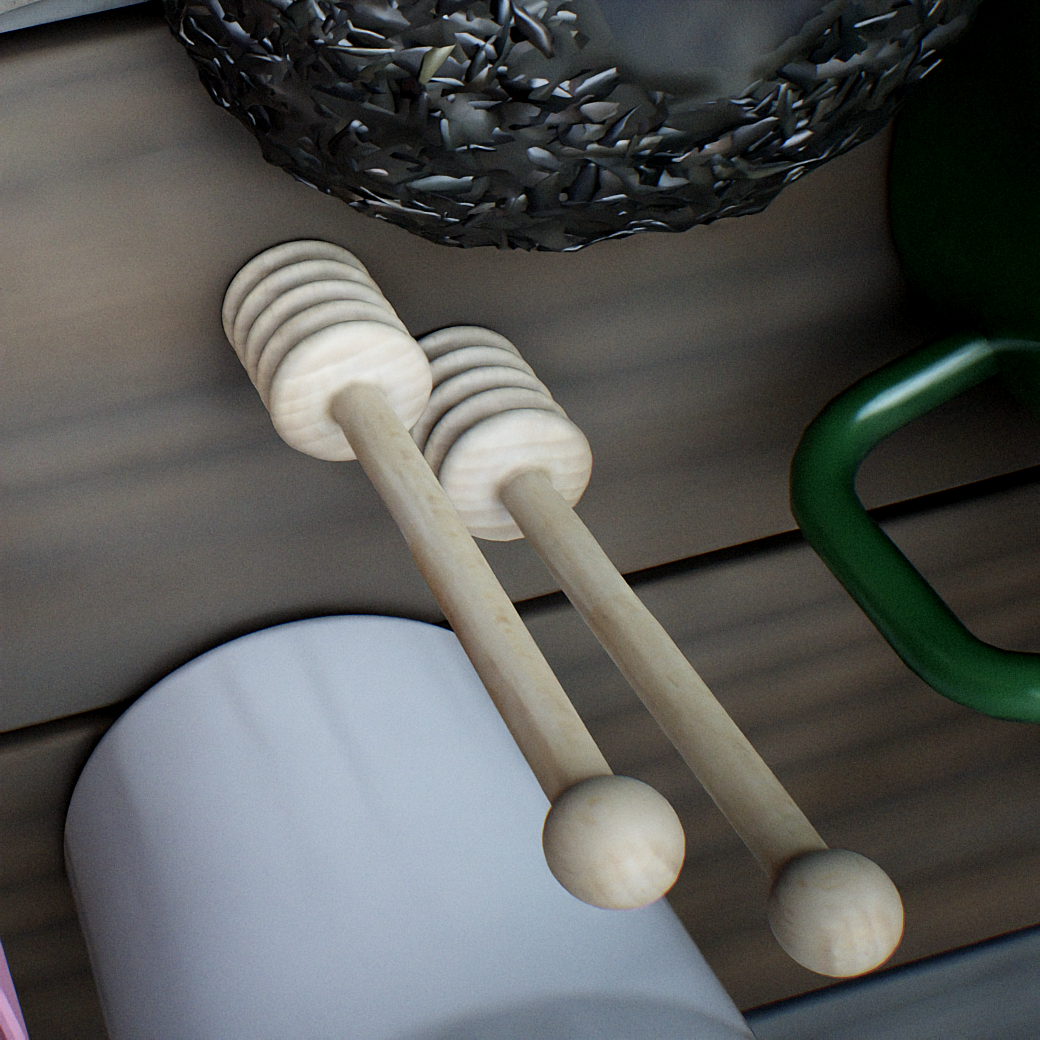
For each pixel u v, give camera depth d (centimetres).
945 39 24.0
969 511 32.5
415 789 26.7
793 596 32.5
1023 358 26.6
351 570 30.4
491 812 26.5
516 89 22.3
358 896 25.2
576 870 18.5
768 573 32.2
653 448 30.5
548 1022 23.0
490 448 26.5
